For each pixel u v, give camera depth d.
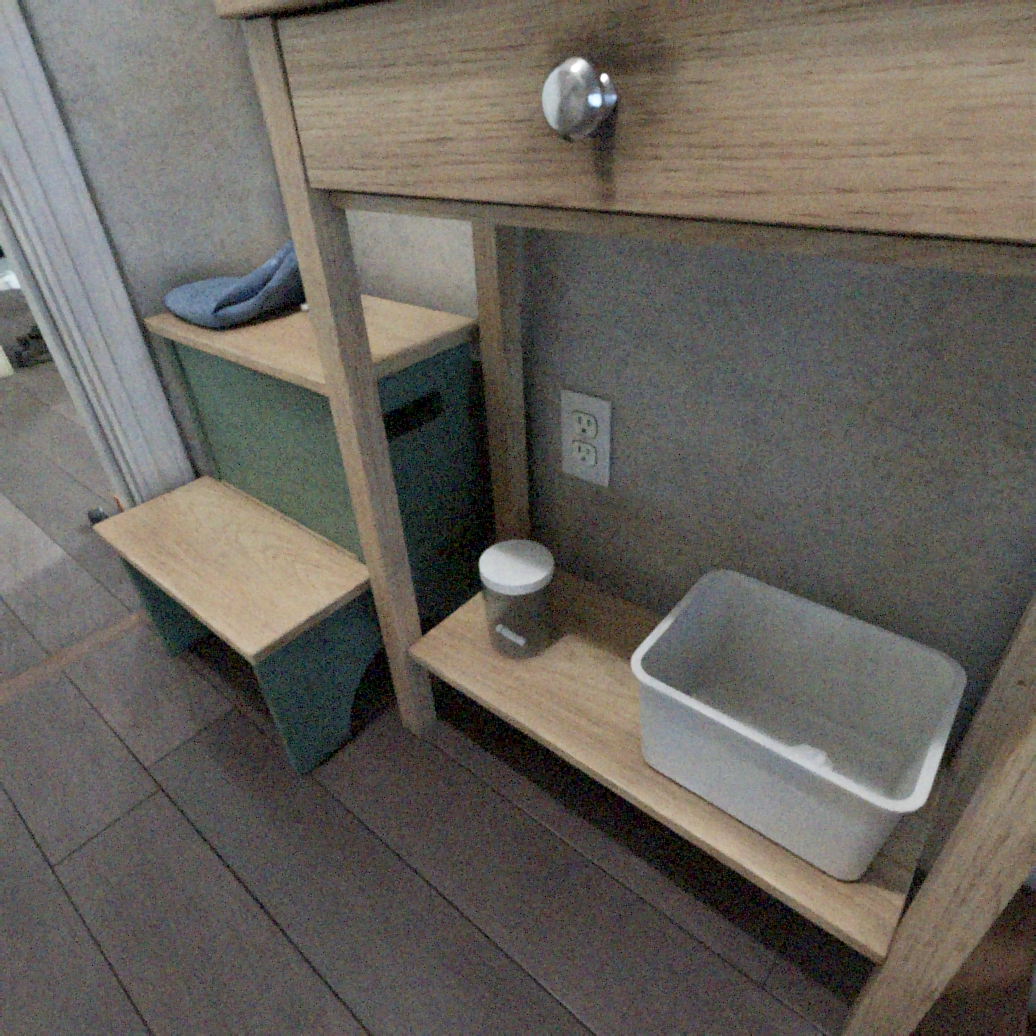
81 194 0.761
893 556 0.613
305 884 0.708
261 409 0.782
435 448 0.809
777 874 0.537
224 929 0.674
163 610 0.969
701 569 0.771
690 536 0.758
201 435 0.934
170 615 0.980
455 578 0.930
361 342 0.580
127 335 0.850
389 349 0.703
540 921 0.665
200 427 0.922
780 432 0.628
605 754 0.640
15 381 2.066
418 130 0.402
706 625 0.683
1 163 0.706
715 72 0.284
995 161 0.239
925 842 0.668
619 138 0.324
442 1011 0.605
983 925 0.401
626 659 0.742
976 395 0.510
